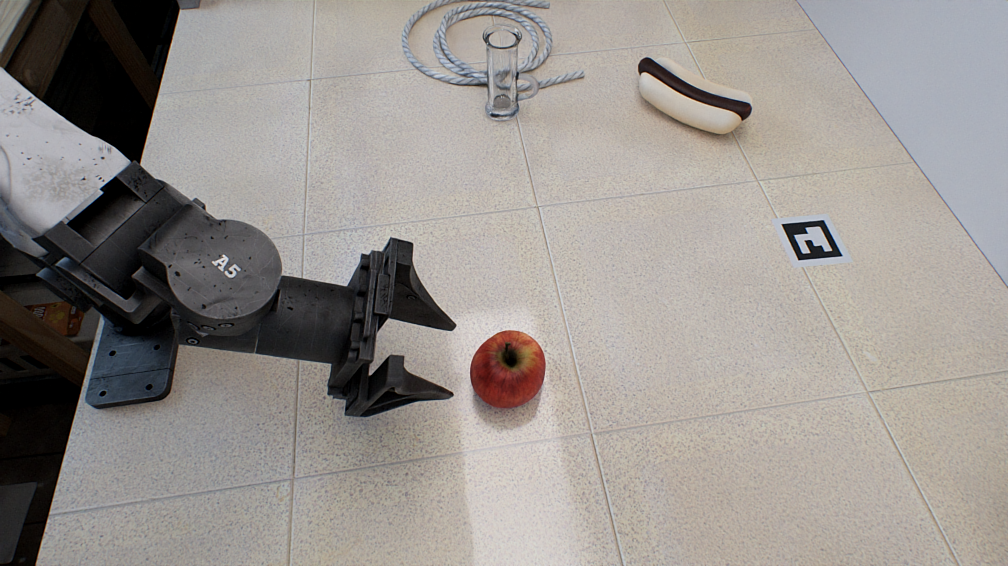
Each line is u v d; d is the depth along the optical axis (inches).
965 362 21.81
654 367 21.74
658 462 19.83
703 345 22.23
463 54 31.91
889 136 28.33
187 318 13.03
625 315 22.95
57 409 58.20
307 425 20.57
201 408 20.93
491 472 19.66
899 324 22.70
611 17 33.71
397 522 18.81
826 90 30.18
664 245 24.81
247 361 21.93
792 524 18.74
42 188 13.14
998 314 22.92
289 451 20.08
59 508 19.09
